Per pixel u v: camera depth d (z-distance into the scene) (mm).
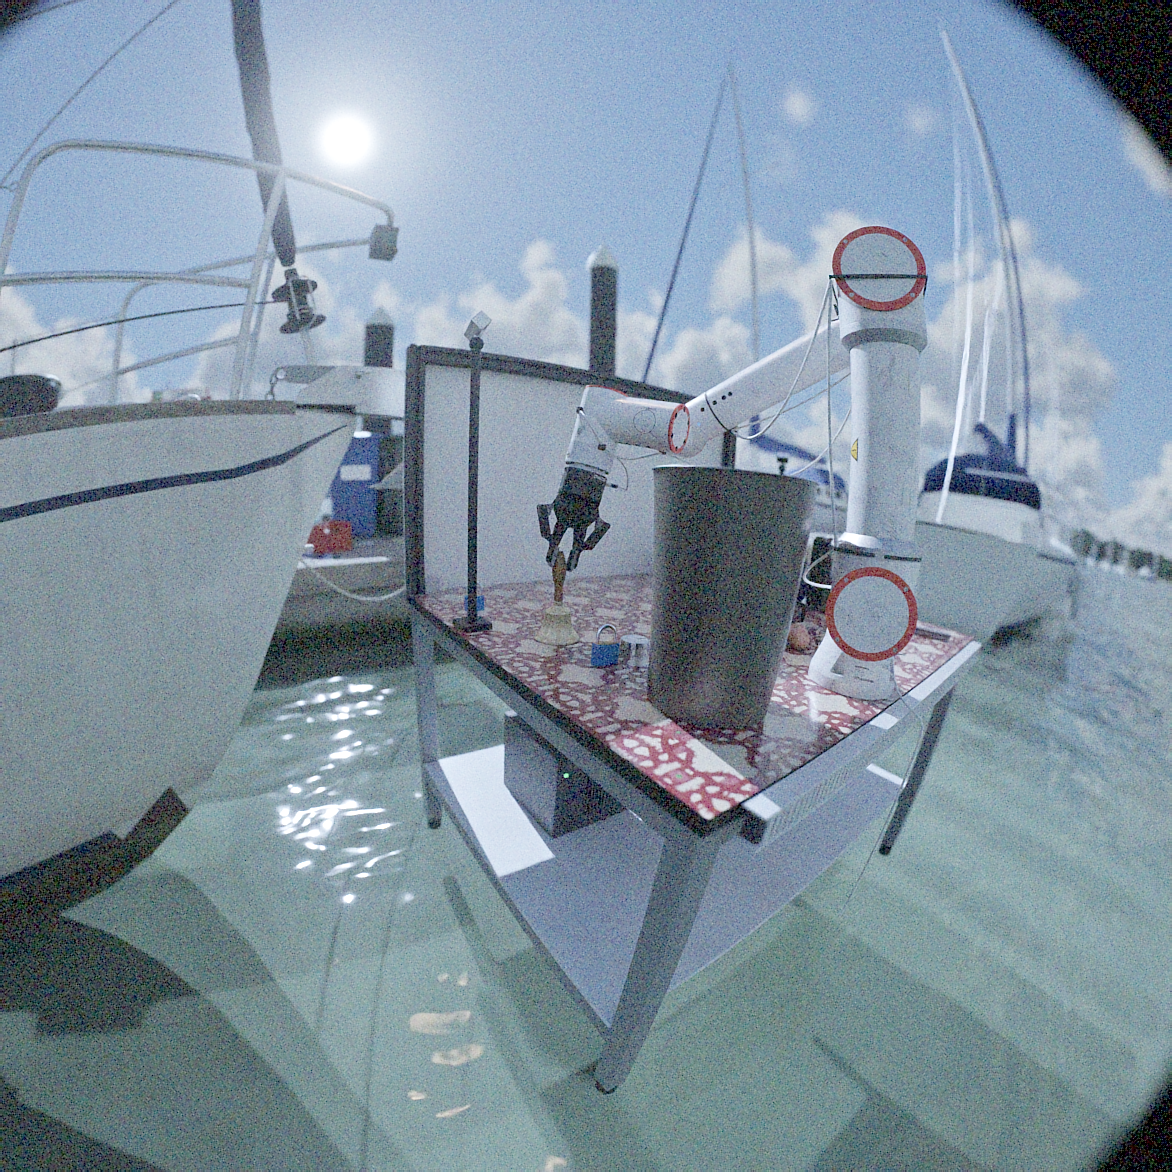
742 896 807
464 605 1027
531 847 973
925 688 642
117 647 808
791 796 404
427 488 1137
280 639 2921
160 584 859
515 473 1239
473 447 807
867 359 427
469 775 1235
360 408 1121
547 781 988
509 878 881
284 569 1195
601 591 1254
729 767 455
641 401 684
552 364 1156
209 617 1009
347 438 1203
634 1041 534
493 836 1004
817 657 680
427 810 1339
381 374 1120
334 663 3154
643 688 650
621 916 783
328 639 3091
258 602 1145
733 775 440
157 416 732
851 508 500
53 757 729
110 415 649
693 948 699
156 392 3176
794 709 581
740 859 911
